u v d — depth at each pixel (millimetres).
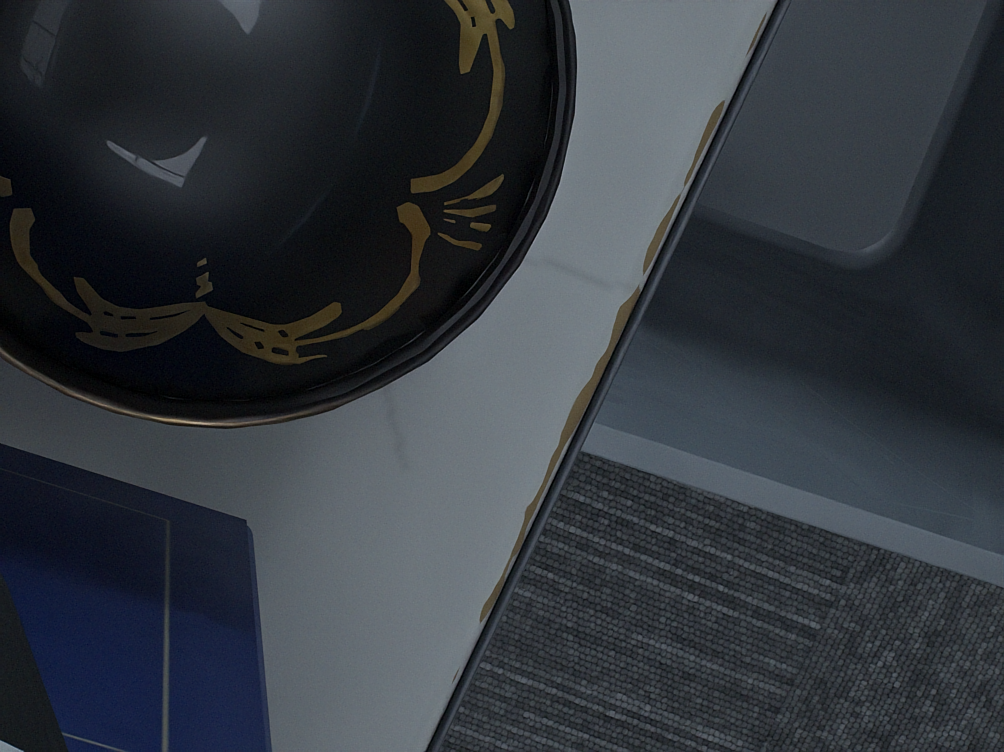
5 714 113
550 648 1264
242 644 251
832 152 1213
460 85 230
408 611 297
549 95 237
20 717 114
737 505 1256
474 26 230
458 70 230
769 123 1206
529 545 297
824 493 839
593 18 282
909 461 920
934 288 1172
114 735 218
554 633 1262
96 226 228
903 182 1220
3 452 282
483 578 297
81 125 224
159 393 240
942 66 1208
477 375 291
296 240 230
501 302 289
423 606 297
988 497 912
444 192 233
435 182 232
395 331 240
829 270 1208
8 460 280
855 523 837
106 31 222
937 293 1166
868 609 1278
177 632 248
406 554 295
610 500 1248
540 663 1265
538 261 288
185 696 232
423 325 241
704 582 1264
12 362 237
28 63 224
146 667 236
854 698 1289
